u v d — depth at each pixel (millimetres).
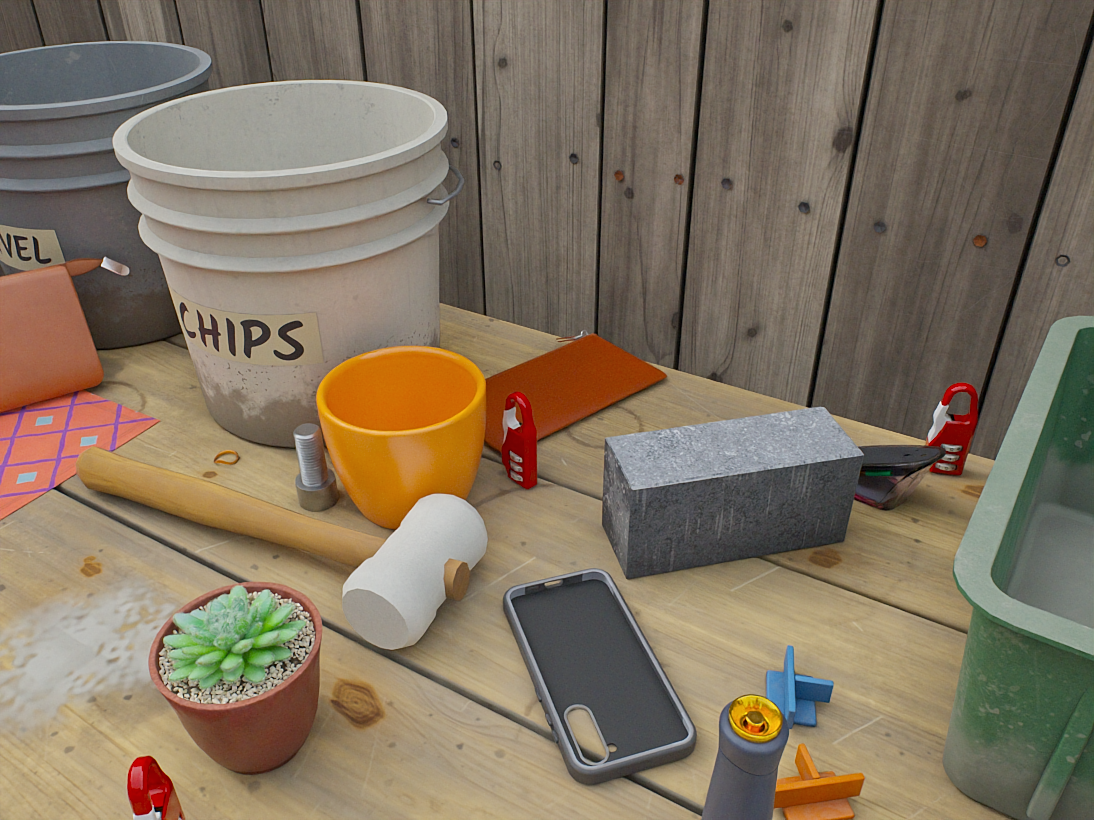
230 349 724
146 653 593
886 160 752
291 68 1036
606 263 940
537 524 694
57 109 773
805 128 773
